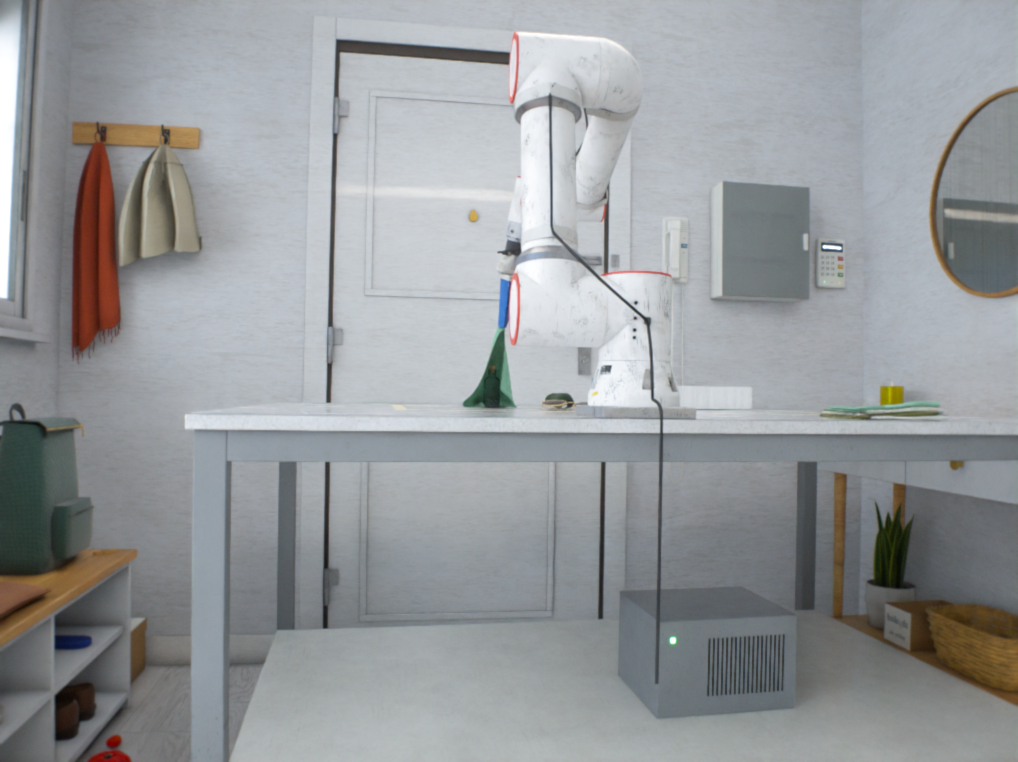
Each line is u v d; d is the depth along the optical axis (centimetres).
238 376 255.9
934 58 251.4
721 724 157.2
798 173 287.2
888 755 142.8
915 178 261.2
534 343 124.1
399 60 265.5
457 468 266.7
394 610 262.8
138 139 250.4
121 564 204.6
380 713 160.4
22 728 165.2
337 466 260.6
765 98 285.6
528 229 125.5
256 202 257.4
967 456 130.1
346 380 261.4
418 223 265.7
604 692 174.1
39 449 185.1
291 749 142.8
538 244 123.9
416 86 266.2
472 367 267.9
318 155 259.5
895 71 271.9
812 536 244.8
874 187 284.2
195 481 107.9
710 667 162.0
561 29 274.1
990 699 169.4
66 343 247.7
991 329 226.2
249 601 255.4
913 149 262.2
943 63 247.1
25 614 151.8
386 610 262.4
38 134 226.7
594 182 158.1
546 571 270.9
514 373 270.1
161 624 251.0
